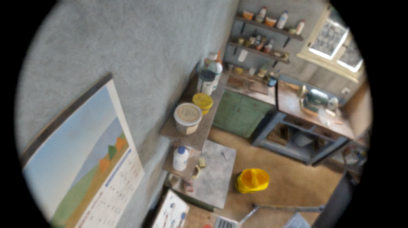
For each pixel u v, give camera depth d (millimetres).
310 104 1707
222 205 1069
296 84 2074
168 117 622
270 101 1831
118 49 229
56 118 163
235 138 2499
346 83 1789
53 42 132
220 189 1140
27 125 132
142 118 399
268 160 2313
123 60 250
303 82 2025
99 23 177
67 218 224
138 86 326
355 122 1685
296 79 2046
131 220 617
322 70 1822
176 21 380
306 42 1696
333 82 1861
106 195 340
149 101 403
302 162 2354
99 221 341
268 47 1768
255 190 1839
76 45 160
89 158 246
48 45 128
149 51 316
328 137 1782
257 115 2044
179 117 520
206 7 572
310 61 1785
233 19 1692
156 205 1126
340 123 1698
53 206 188
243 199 1912
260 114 2005
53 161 176
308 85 2014
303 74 1960
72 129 193
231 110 2132
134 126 372
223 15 989
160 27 320
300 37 1499
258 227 1712
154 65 359
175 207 968
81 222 268
